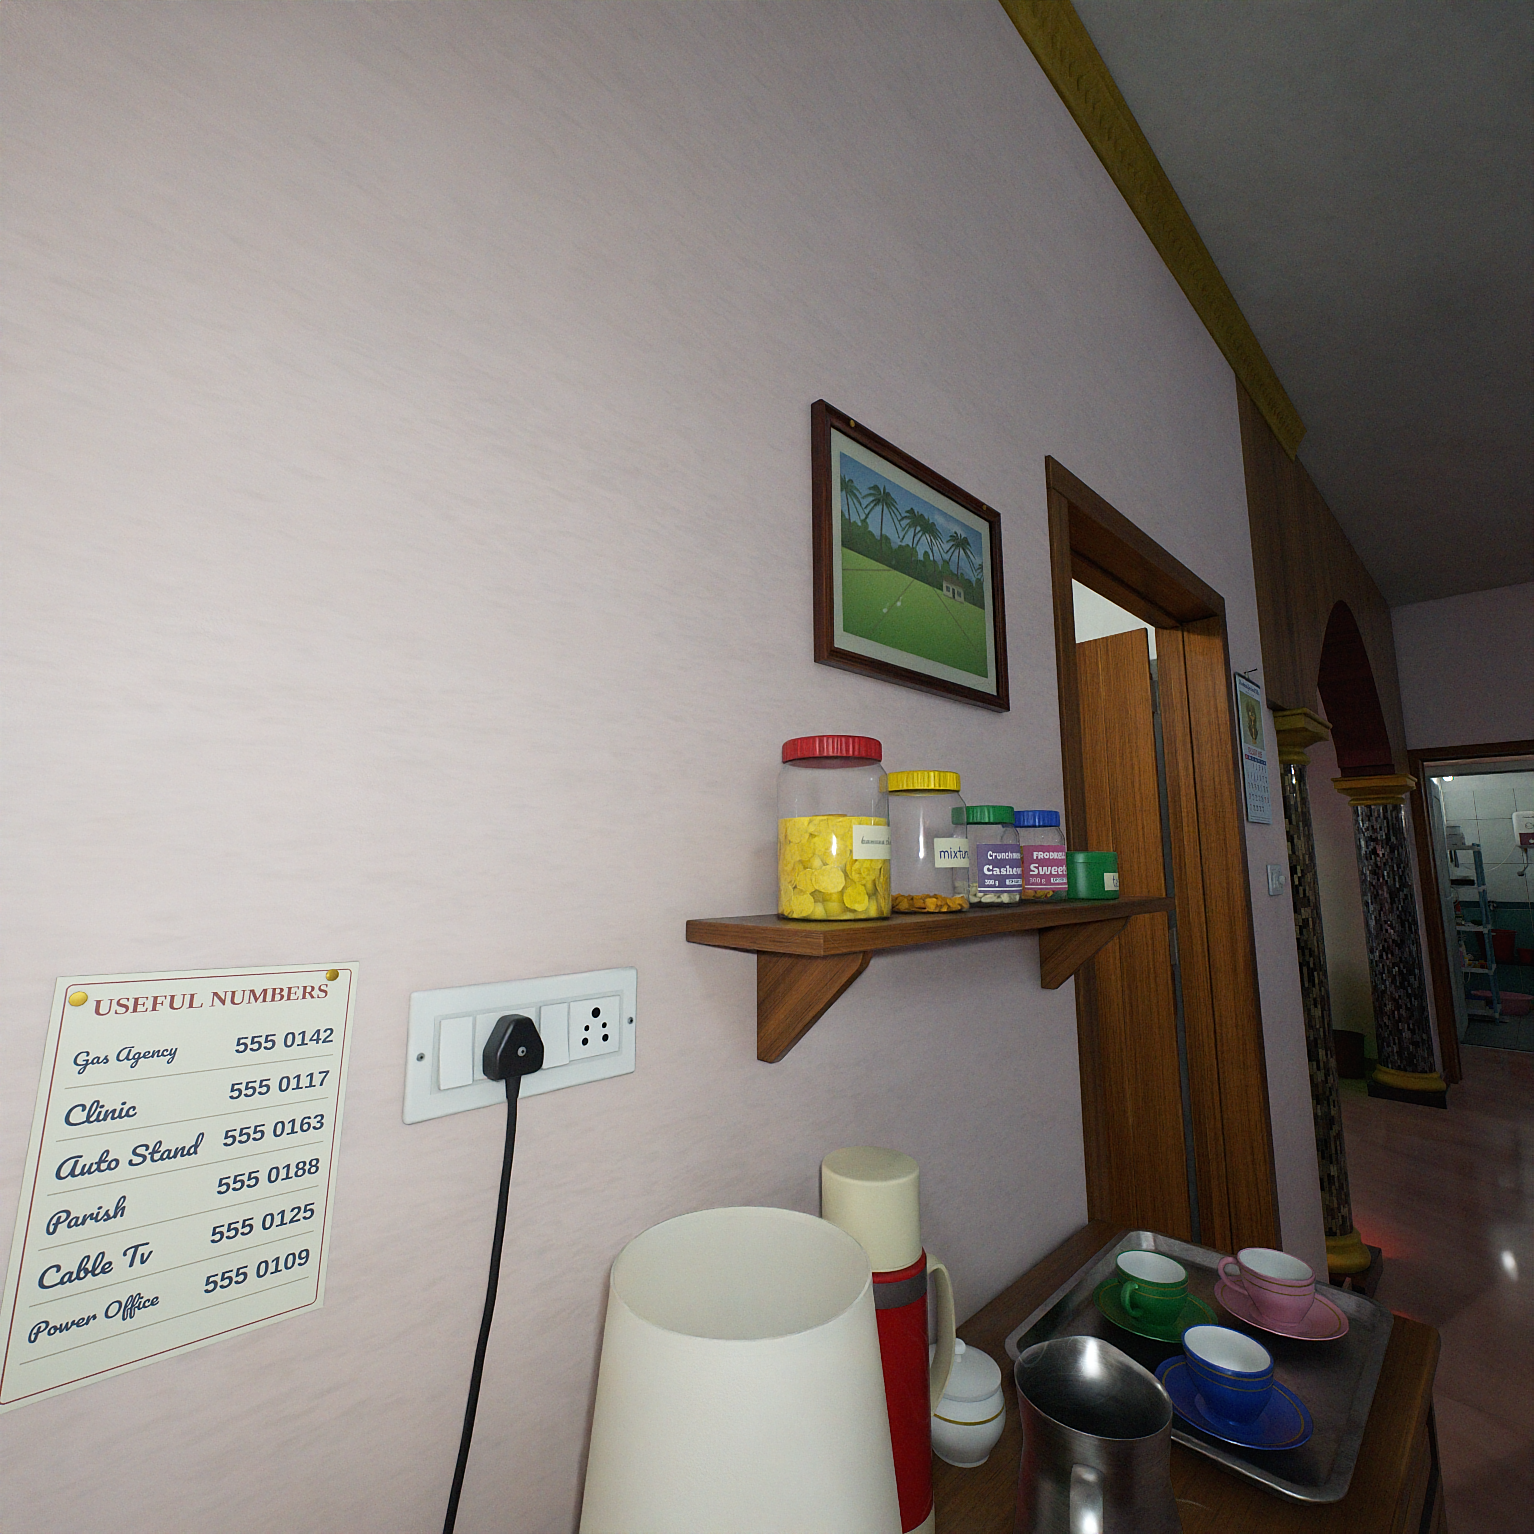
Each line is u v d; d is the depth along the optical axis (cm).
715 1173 70.5
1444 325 247.3
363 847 52.2
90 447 44.2
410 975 53.5
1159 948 208.2
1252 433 267.0
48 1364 39.2
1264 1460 71.0
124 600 44.6
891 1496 42.2
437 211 60.8
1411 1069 442.4
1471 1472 173.2
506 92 66.4
